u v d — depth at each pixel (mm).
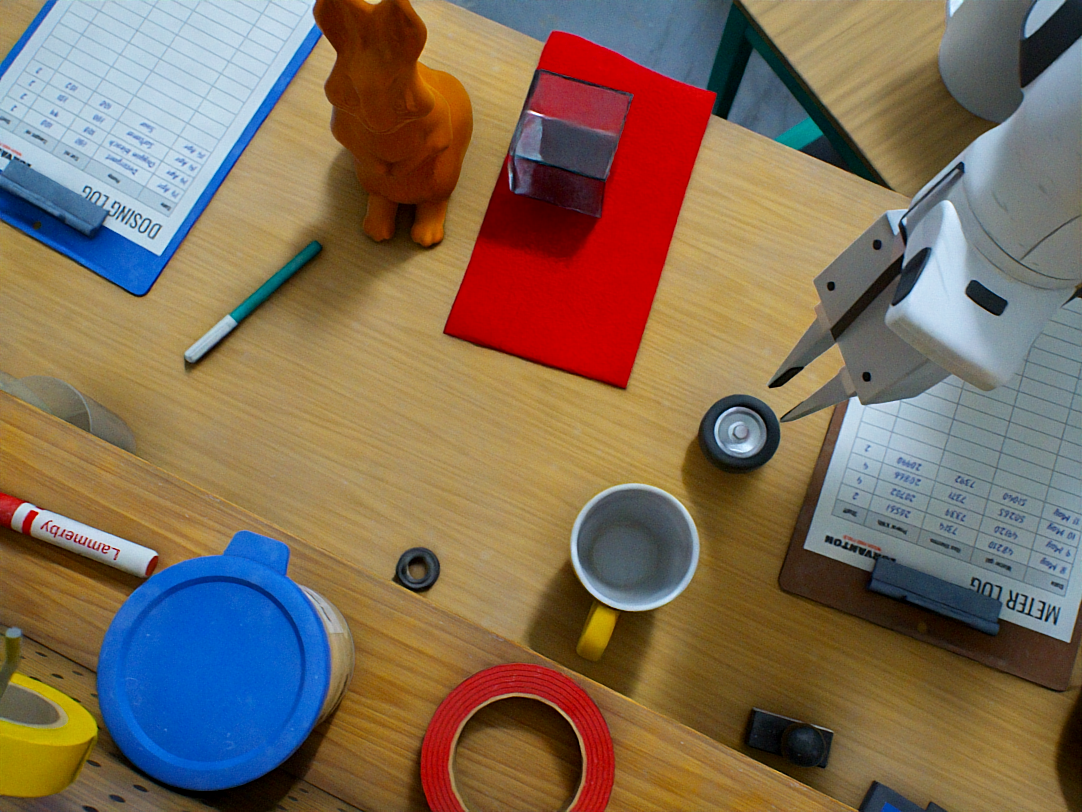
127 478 635
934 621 770
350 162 855
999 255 475
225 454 806
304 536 792
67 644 615
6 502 615
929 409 802
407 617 616
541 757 599
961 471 792
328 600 604
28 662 569
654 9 1877
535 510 794
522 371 817
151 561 613
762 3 1086
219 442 808
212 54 872
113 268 835
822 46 1075
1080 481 789
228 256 840
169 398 816
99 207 840
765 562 784
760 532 788
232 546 496
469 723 603
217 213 847
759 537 787
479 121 861
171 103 864
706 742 599
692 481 797
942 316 475
